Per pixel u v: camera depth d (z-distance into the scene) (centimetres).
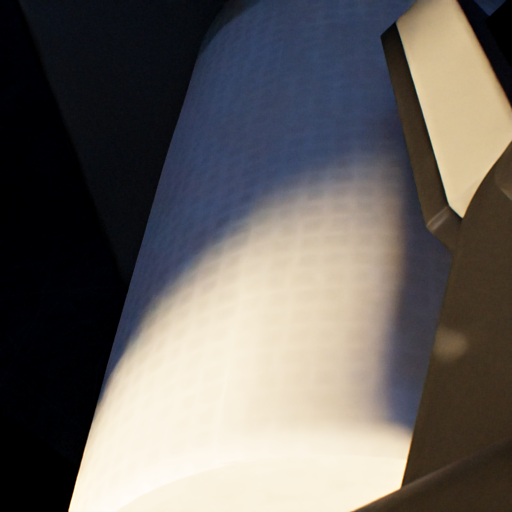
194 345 8.3
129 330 9.5
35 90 36.3
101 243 29.1
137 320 9.4
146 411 8.1
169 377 8.2
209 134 10.7
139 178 15.3
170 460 7.5
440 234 5.8
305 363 7.7
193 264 9.1
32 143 33.8
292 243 8.6
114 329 26.4
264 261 8.6
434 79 7.0
